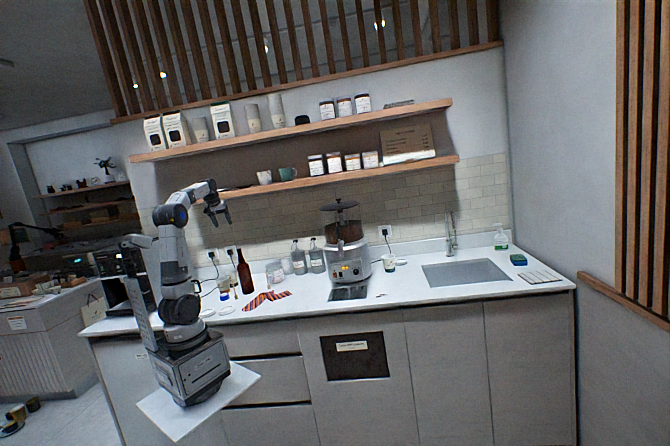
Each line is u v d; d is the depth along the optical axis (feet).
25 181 18.017
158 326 5.207
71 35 8.724
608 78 3.343
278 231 6.879
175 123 6.158
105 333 5.351
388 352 4.927
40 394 8.718
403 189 6.403
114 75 6.809
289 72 14.998
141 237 3.904
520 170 5.686
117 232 18.597
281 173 6.090
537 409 4.856
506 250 6.027
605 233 3.712
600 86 3.473
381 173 5.690
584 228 4.090
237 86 6.467
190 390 3.816
